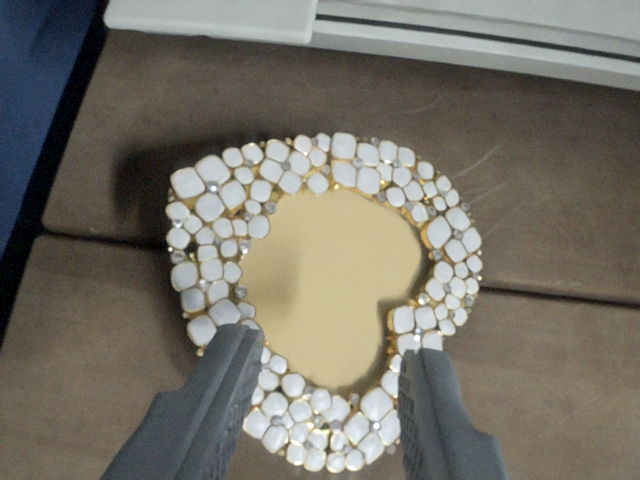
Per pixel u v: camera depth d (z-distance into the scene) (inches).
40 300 7.88
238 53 9.64
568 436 7.29
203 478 2.99
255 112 9.17
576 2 5.14
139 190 8.58
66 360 7.56
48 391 7.38
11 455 7.04
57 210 8.43
